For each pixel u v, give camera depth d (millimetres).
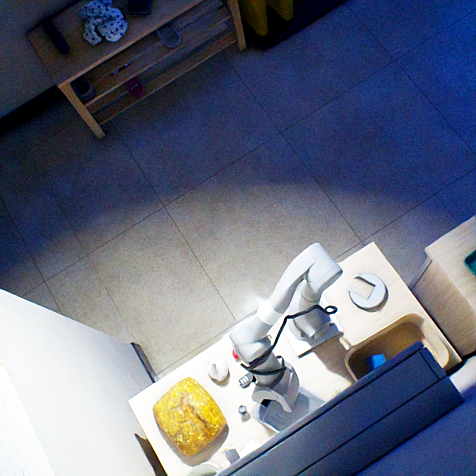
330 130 2608
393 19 2723
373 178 2521
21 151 2772
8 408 1063
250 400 1530
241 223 2538
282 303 1116
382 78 2647
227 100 2713
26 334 1362
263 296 2438
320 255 1101
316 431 758
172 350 2423
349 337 1543
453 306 1519
